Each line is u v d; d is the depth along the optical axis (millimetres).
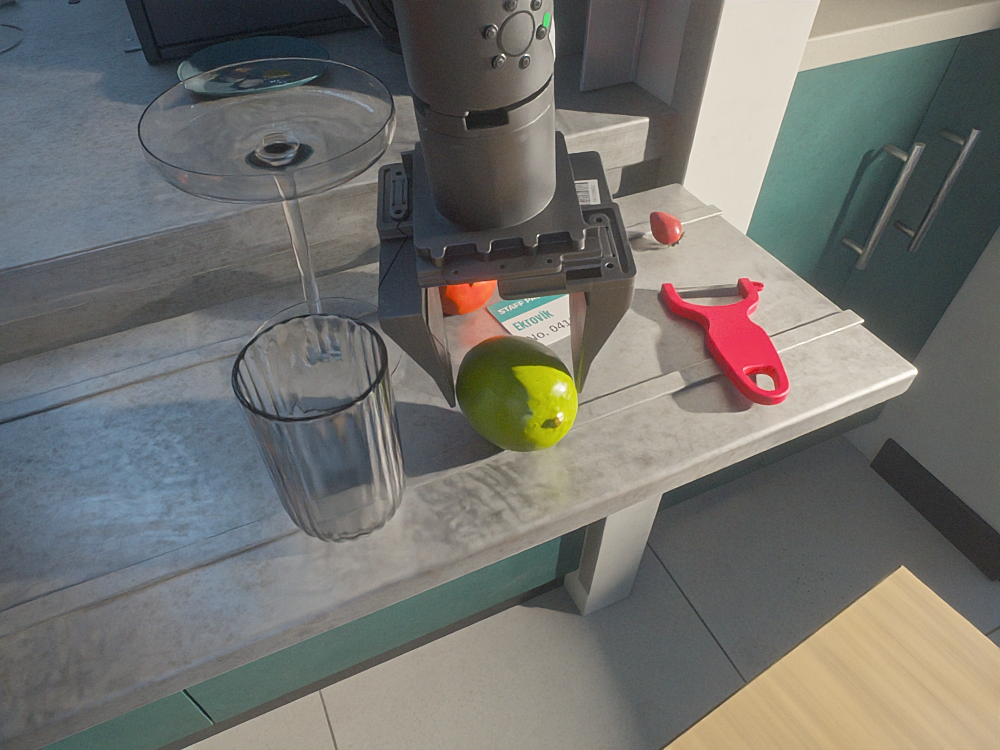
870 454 1419
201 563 333
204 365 433
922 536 1300
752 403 402
